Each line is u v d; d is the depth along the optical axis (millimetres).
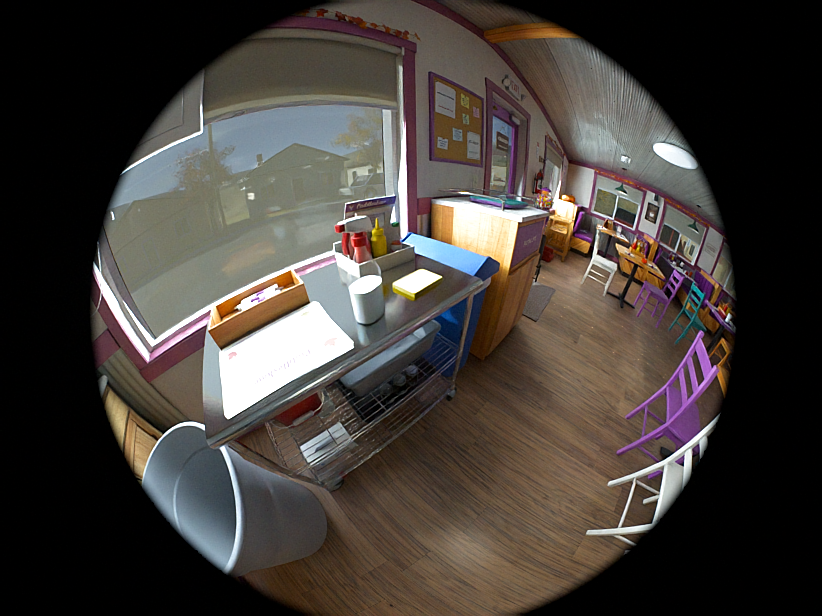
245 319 477
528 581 271
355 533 583
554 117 1727
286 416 548
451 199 1194
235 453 405
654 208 2131
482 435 1028
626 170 2098
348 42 345
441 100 822
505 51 720
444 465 903
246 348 443
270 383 366
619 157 1810
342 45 354
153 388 409
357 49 404
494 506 682
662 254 2375
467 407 1187
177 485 221
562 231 3001
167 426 467
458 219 1121
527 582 268
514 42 552
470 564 434
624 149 1453
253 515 248
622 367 1242
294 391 361
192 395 607
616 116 873
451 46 571
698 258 1462
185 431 337
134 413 267
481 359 1492
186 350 540
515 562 391
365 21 263
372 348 466
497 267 994
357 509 694
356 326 521
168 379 485
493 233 1000
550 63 651
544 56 591
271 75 302
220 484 436
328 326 518
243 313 467
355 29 289
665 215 1950
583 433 901
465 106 942
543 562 341
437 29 436
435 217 1238
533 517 580
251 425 294
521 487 739
